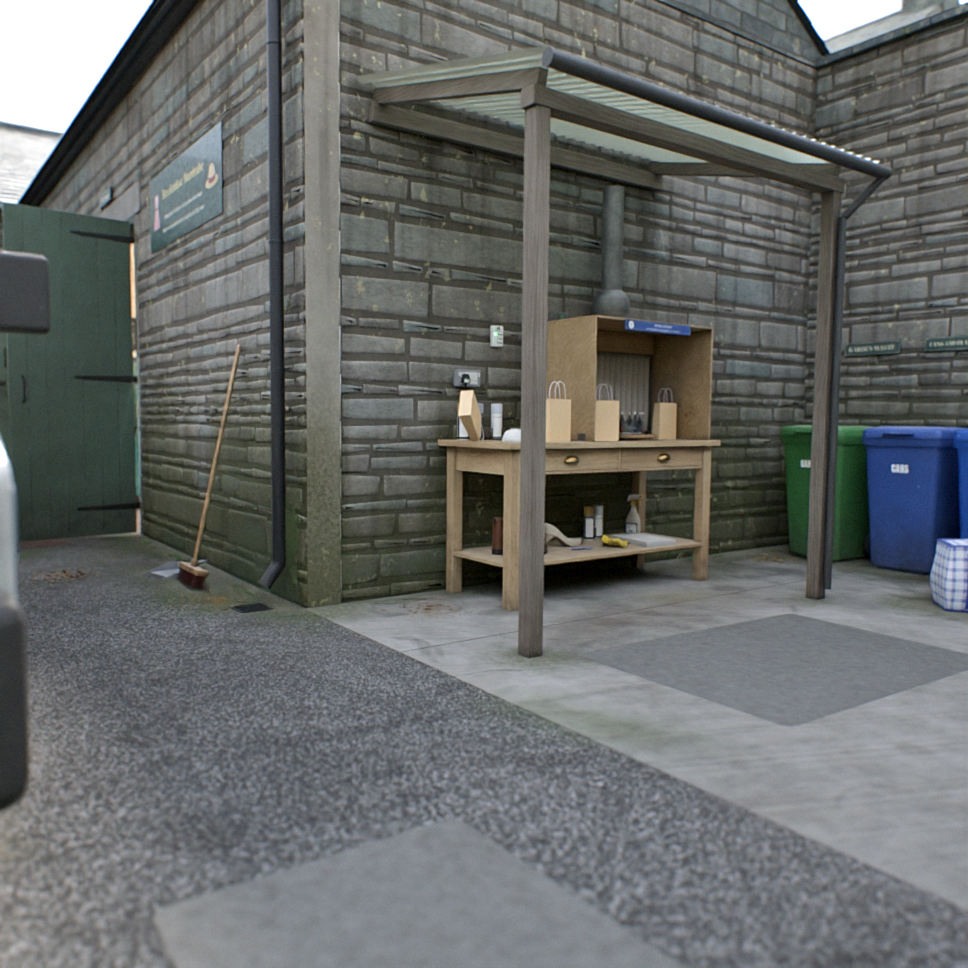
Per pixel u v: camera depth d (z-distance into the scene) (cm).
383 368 417.2
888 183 569.1
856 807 199.4
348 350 405.8
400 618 383.3
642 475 515.3
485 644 340.5
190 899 158.9
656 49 511.5
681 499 553.1
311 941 146.5
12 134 1320.8
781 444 613.4
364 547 418.4
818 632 364.5
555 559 416.1
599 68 295.0
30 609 394.4
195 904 157.3
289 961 141.0
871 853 178.2
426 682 290.8
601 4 483.9
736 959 142.7
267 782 210.1
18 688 135.3
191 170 512.1
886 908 158.1
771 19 572.3
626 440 457.2
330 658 318.7
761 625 376.0
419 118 414.1
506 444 390.3
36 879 165.3
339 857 174.5
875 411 582.2
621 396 497.0
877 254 577.6
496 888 163.5
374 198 409.0
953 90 533.5
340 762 222.7
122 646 332.7
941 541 419.0
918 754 231.6
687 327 457.6
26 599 415.7
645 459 446.9
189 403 535.9
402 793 204.7
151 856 174.4
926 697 279.7
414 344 427.1
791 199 599.5
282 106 401.7
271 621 375.5
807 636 357.5
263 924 151.3
